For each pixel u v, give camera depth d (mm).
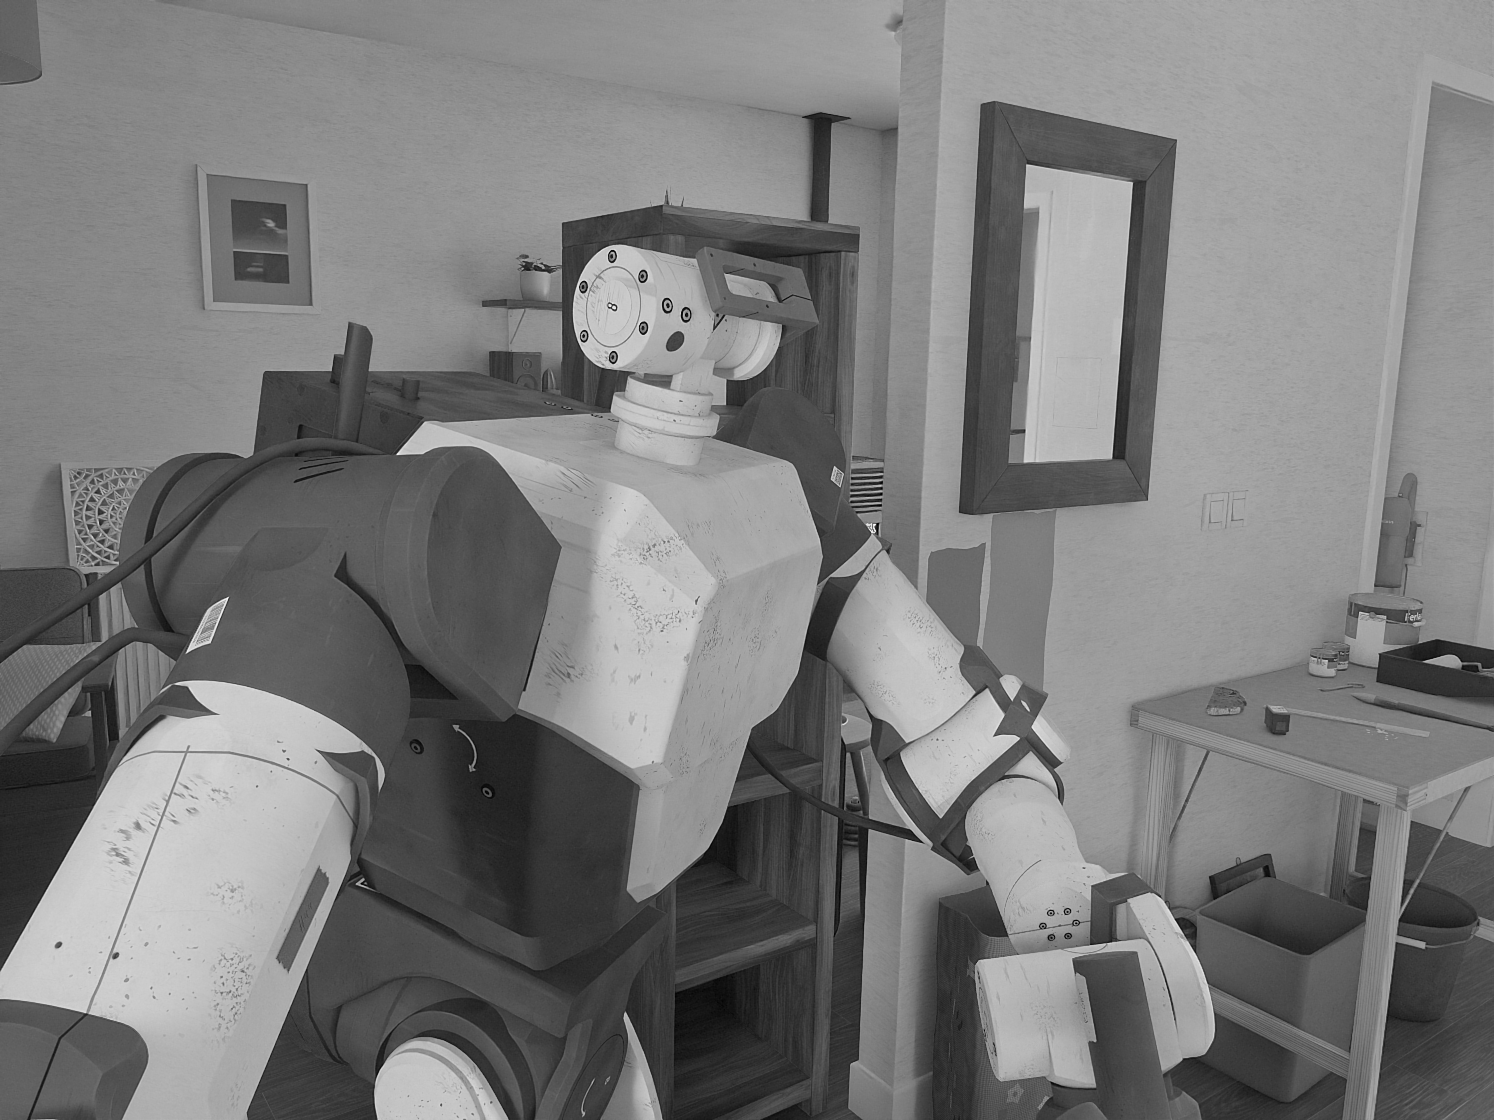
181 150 3935
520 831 634
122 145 3834
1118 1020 600
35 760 3061
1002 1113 2081
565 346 2086
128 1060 345
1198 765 2657
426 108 4385
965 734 874
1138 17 2162
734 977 2464
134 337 3937
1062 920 740
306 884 412
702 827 736
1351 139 2636
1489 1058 2533
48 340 3796
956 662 895
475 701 505
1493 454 3607
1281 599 2757
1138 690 2479
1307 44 2483
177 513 491
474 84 4477
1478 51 2909
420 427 626
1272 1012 2347
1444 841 3713
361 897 754
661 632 589
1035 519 2204
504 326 4693
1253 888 2609
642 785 634
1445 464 3721
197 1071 364
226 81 3983
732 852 2432
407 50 4314
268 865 398
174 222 3955
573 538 575
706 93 4958
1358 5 2572
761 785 2083
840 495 872
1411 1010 2660
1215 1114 2320
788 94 4942
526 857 638
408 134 4361
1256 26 2372
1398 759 2133
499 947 691
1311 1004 2332
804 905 2242
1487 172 3557
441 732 635
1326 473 2790
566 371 2091
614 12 3830
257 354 4171
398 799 668
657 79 4731
